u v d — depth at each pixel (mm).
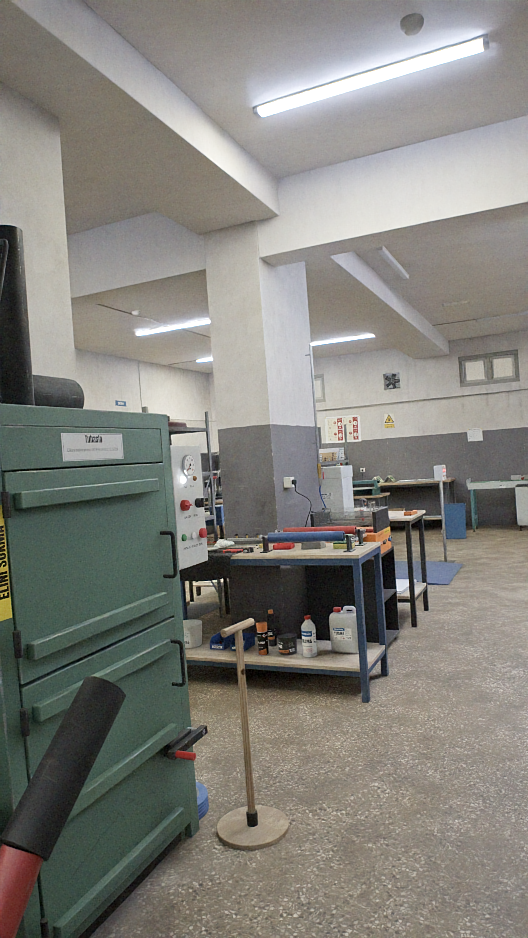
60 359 2850
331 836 2387
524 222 5516
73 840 1853
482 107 3565
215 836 2441
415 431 11770
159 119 3007
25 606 1747
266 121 3571
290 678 4172
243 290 4443
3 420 1723
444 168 3881
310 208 4240
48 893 1749
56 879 1780
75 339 9060
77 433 1990
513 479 10691
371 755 3016
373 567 4360
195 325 8556
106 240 4917
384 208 4041
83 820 1897
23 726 1691
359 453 12218
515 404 11048
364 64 3094
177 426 5744
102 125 3019
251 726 3454
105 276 4935
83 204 4506
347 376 12247
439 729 3240
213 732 3411
